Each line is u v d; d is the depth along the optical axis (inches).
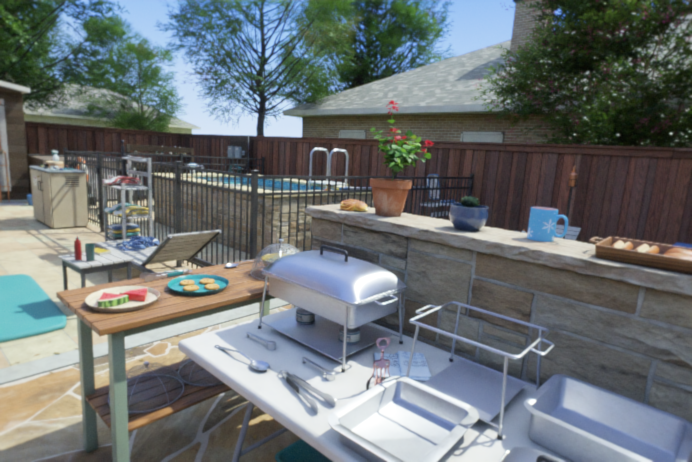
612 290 52.54
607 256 52.96
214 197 262.56
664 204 223.05
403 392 53.46
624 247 53.64
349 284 60.15
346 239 81.62
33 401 96.40
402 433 47.08
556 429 44.99
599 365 54.15
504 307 61.99
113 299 70.99
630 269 50.46
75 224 281.69
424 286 70.57
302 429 47.26
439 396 50.50
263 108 589.30
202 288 82.84
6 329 126.94
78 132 476.13
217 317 149.93
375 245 76.73
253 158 432.29
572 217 252.63
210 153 514.28
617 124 264.29
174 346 126.89
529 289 59.42
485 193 287.91
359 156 358.17
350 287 59.68
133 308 70.11
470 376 58.22
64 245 235.54
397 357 64.31
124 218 207.06
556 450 45.33
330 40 537.03
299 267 66.38
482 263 63.60
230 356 62.06
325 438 45.53
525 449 41.40
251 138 455.41
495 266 62.34
